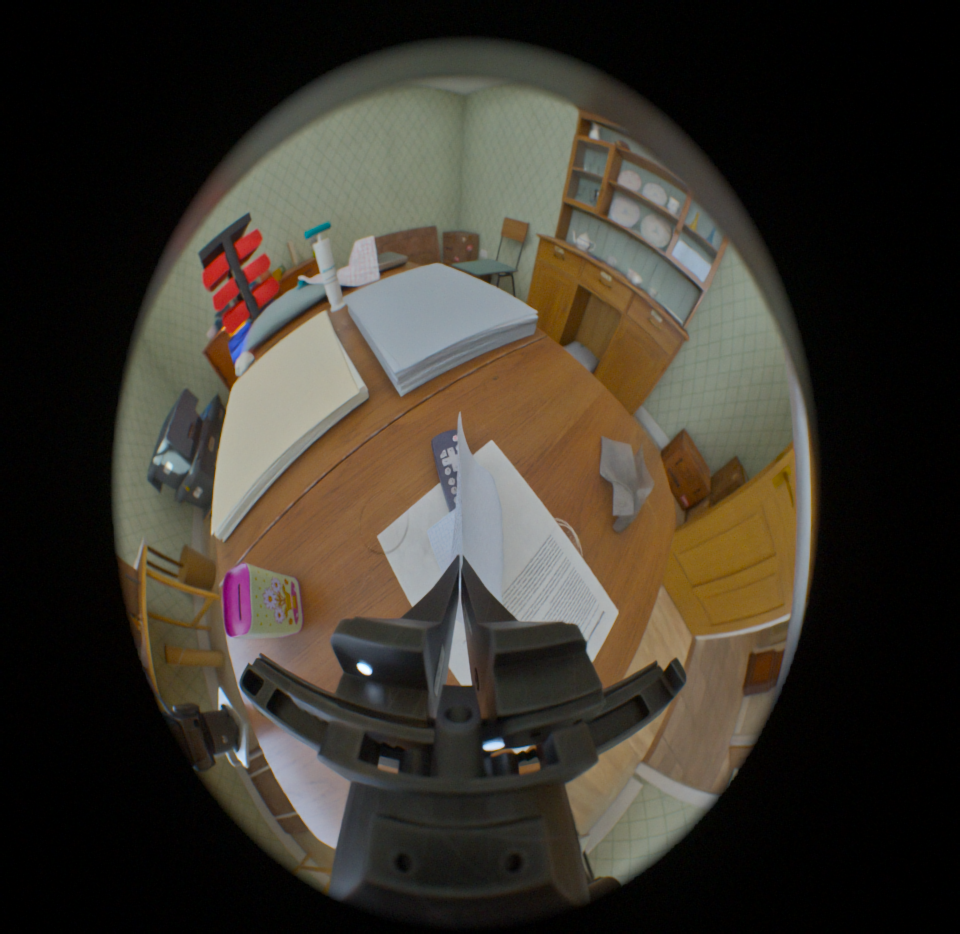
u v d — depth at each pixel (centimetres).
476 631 6.4
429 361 31.9
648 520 26.2
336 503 24.6
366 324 35.7
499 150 89.5
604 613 20.5
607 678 17.1
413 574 21.9
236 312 46.4
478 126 74.7
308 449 27.8
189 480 52.2
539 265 124.3
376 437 29.2
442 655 6.4
